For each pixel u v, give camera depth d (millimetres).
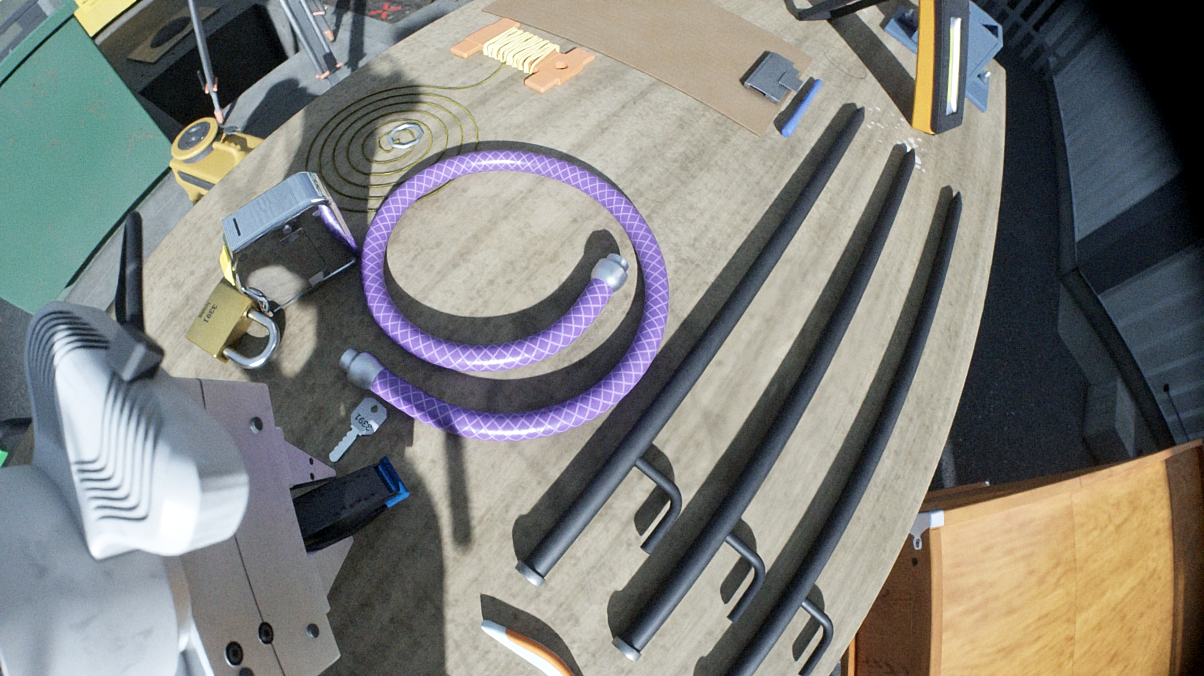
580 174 330
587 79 376
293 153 356
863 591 284
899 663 745
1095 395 1208
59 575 69
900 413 313
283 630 155
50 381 81
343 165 351
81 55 711
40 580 64
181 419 81
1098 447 1161
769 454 288
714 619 282
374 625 280
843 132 359
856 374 318
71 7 573
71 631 68
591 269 330
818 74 399
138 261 88
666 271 317
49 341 80
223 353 303
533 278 328
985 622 360
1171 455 384
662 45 390
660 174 351
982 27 328
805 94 388
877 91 402
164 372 93
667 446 305
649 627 265
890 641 788
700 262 334
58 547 72
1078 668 335
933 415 313
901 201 347
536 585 271
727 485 300
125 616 83
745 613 283
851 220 350
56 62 660
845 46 421
